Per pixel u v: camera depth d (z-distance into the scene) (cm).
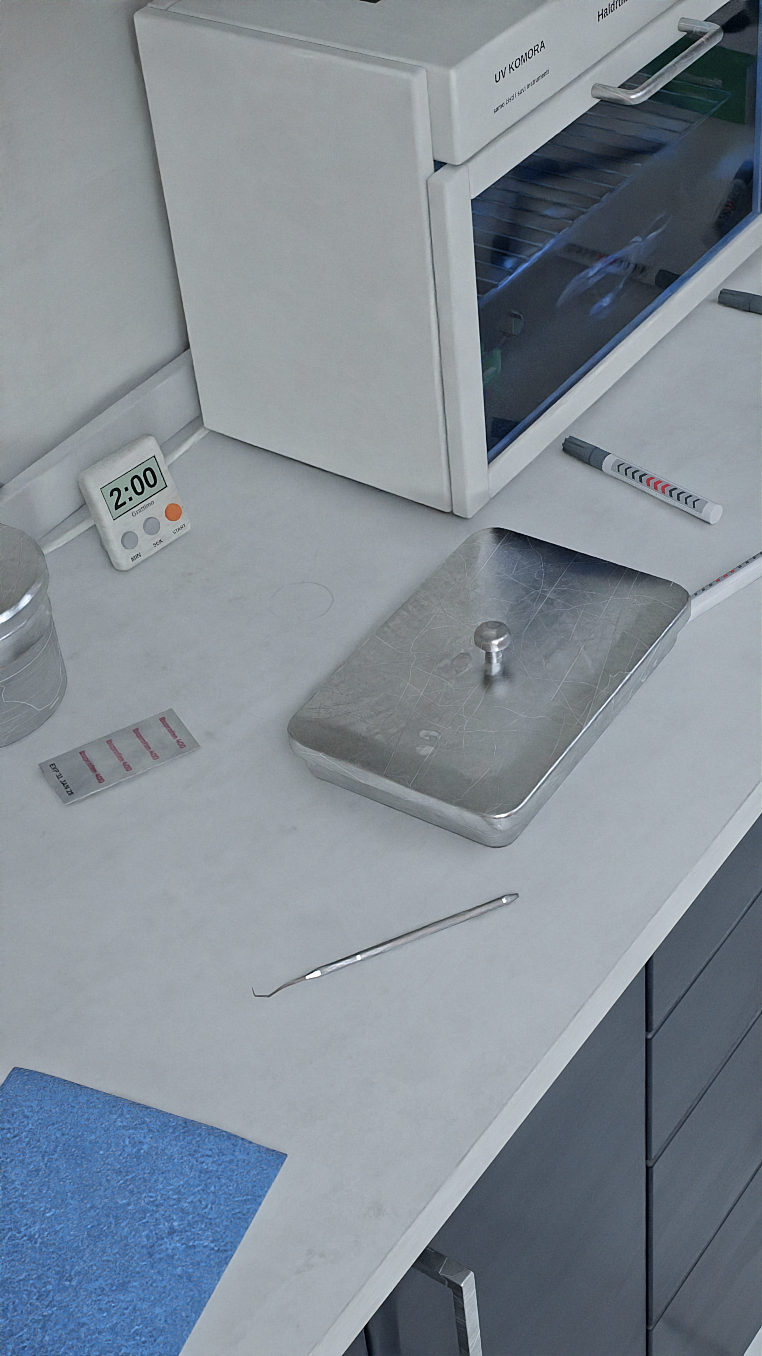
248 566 143.9
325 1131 106.0
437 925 115.6
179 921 118.3
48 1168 105.2
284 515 148.2
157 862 122.1
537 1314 130.5
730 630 134.1
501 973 113.2
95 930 118.3
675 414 153.9
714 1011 139.9
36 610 128.0
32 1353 97.0
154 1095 108.8
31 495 146.0
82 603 142.2
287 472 152.4
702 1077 142.7
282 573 142.9
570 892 117.4
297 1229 101.6
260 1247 101.0
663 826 120.8
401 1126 105.8
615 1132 131.2
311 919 117.5
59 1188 104.2
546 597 132.1
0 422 144.9
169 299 155.8
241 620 139.3
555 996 111.6
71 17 137.3
